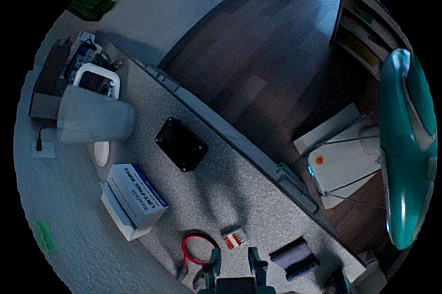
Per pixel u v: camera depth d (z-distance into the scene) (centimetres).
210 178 28.1
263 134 114.2
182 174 29.8
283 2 108.6
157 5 80.8
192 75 133.5
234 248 26.3
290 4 106.4
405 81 10.7
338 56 95.2
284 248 23.6
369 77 85.5
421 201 7.7
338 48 94.5
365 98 88.5
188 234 29.2
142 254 30.9
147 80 33.9
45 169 20.6
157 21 95.2
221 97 124.5
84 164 37.9
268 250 24.4
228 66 123.8
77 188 29.4
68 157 32.8
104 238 25.9
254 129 116.2
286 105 109.7
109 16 57.5
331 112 99.1
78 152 38.5
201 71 131.0
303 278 21.6
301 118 106.3
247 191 26.1
